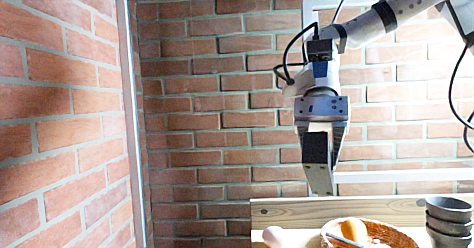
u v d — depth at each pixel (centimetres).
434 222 59.5
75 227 58.4
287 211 78.8
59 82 55.5
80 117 61.9
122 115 81.9
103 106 71.6
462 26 53.7
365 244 63.2
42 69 51.0
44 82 51.7
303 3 77.2
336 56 59.0
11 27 44.7
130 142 84.2
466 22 53.1
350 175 80.1
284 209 78.8
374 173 79.6
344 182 80.4
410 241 63.3
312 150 36.5
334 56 58.6
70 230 56.8
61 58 56.3
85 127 63.3
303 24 77.7
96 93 68.6
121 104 82.2
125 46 81.9
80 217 60.3
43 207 50.0
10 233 42.9
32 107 48.3
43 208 50.0
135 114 84.7
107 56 74.9
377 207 76.8
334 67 52.3
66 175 56.3
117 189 76.9
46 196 50.4
